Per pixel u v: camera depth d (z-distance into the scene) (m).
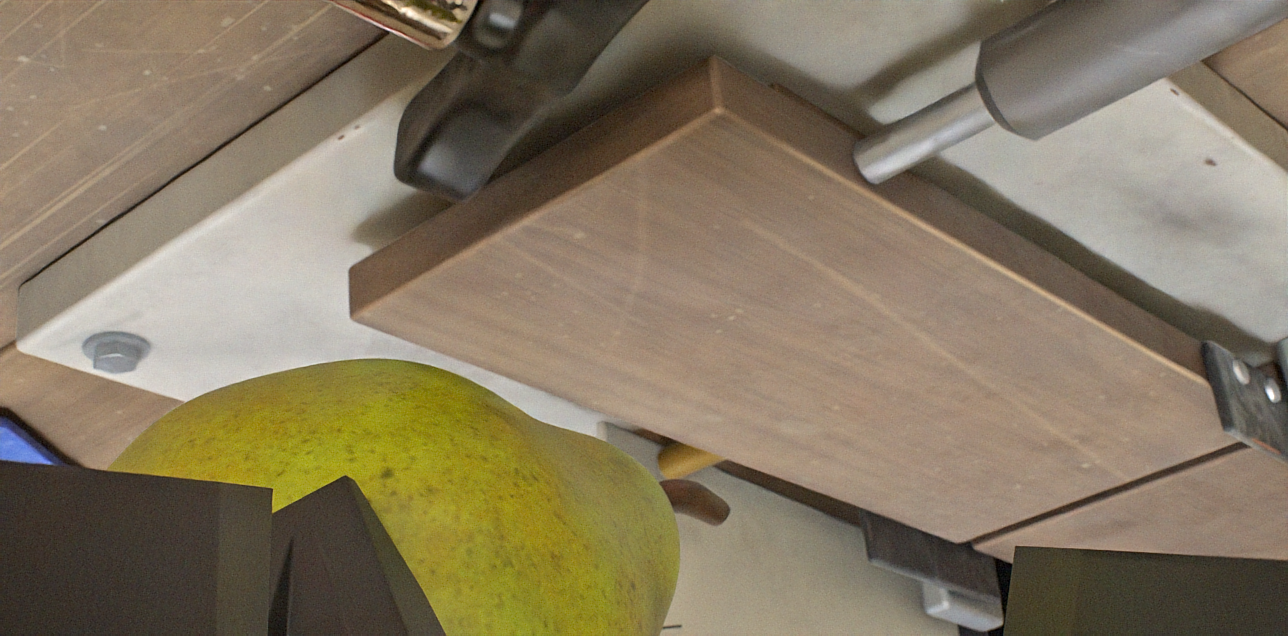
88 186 0.363
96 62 0.328
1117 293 0.410
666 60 0.316
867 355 0.379
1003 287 0.358
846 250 0.339
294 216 0.349
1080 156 0.357
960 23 0.315
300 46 0.330
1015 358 0.387
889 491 0.447
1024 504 0.463
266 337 0.391
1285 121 0.384
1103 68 0.291
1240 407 0.408
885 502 0.453
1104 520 0.479
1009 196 0.368
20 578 0.075
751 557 0.447
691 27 0.309
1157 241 0.390
